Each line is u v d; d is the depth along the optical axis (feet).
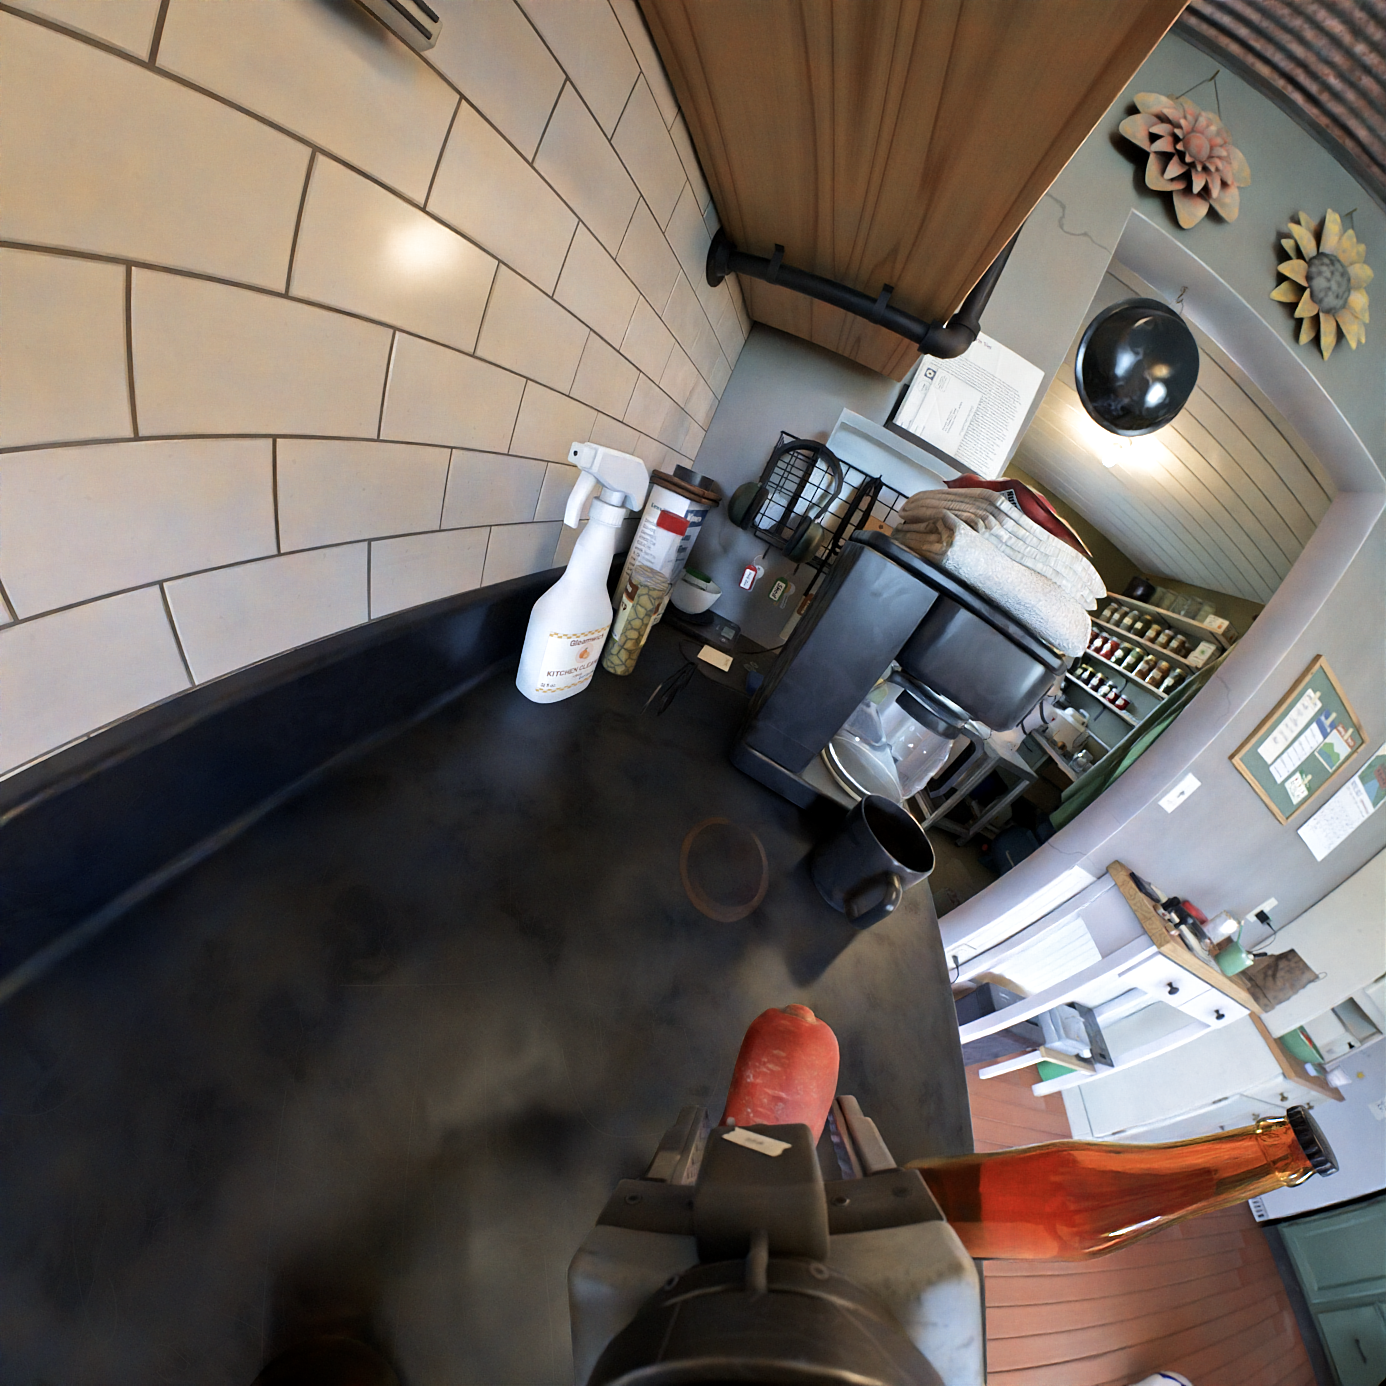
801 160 0.576
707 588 2.512
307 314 0.351
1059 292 1.118
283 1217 0.184
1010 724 0.952
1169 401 1.123
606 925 0.786
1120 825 2.058
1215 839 1.637
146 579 0.329
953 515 0.886
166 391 0.250
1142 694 5.127
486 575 1.153
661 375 1.391
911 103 0.306
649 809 1.120
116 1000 0.247
